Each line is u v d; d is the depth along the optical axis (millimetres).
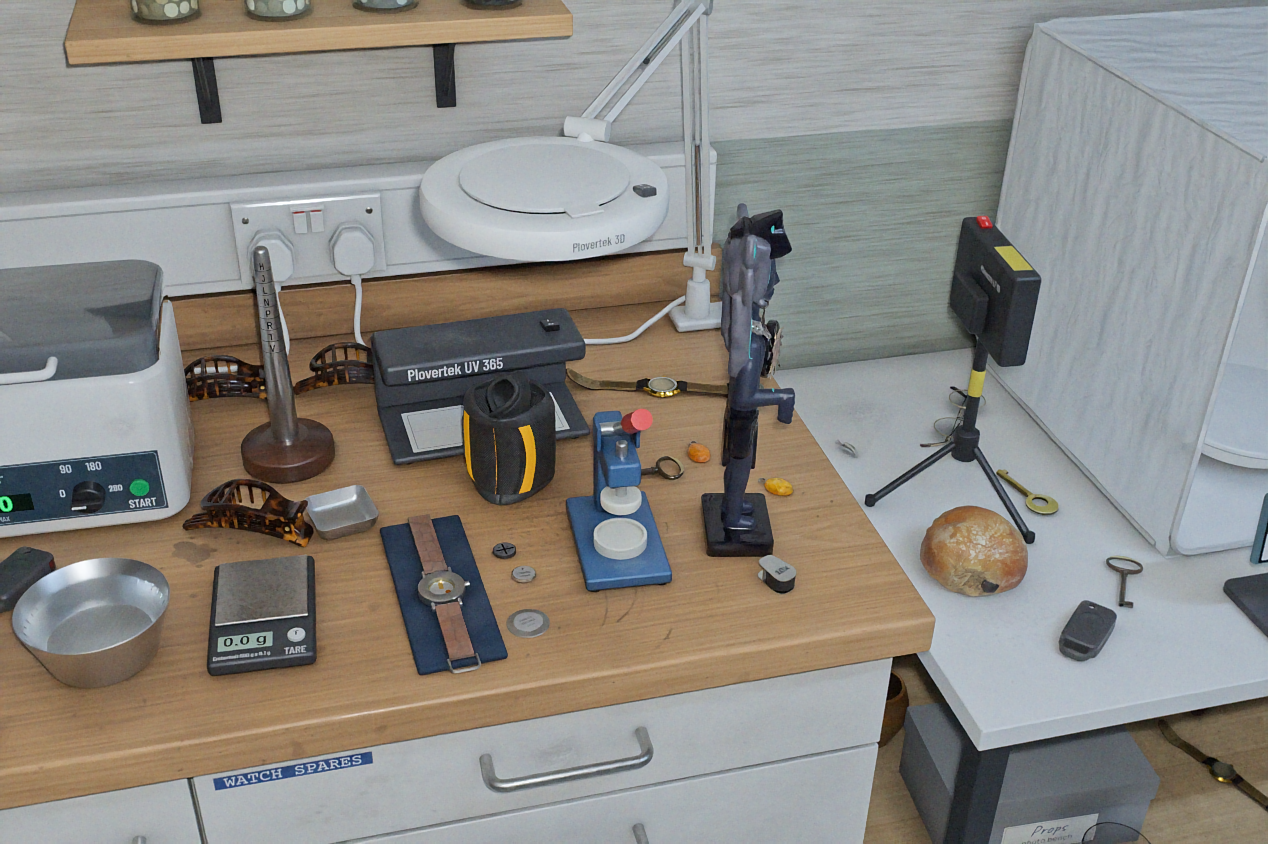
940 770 1639
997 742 1183
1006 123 1581
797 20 1449
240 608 1073
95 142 1330
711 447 1314
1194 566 1370
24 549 1137
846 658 1108
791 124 1511
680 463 1279
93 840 1033
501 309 1518
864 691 1166
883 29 1480
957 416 1591
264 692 1023
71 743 976
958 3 1486
